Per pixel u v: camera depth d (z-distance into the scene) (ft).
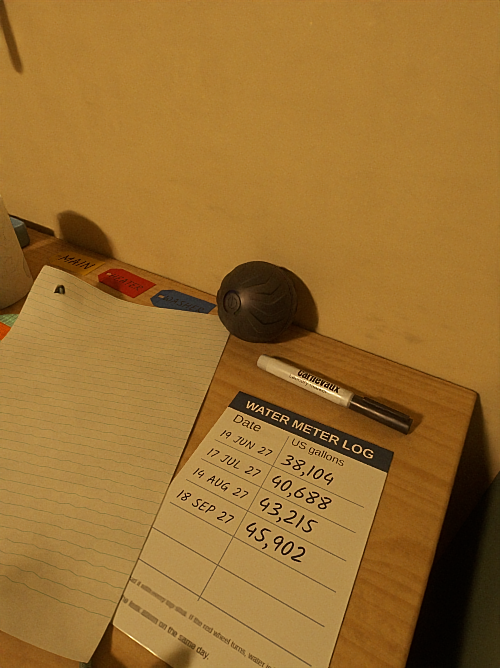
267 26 0.955
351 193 1.062
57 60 1.339
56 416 1.076
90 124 1.414
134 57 1.183
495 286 0.999
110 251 1.745
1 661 0.690
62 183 1.669
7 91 1.546
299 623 0.731
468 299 1.050
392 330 1.220
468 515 1.467
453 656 0.984
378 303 1.195
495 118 0.825
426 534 0.857
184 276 1.581
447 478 0.956
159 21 1.086
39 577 0.766
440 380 1.199
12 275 1.439
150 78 1.192
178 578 0.786
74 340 1.311
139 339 1.328
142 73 1.197
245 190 1.227
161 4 1.058
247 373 1.216
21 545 0.816
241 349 1.298
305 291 1.312
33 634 0.693
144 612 0.742
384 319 1.214
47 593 0.748
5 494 0.908
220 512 0.886
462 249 0.993
